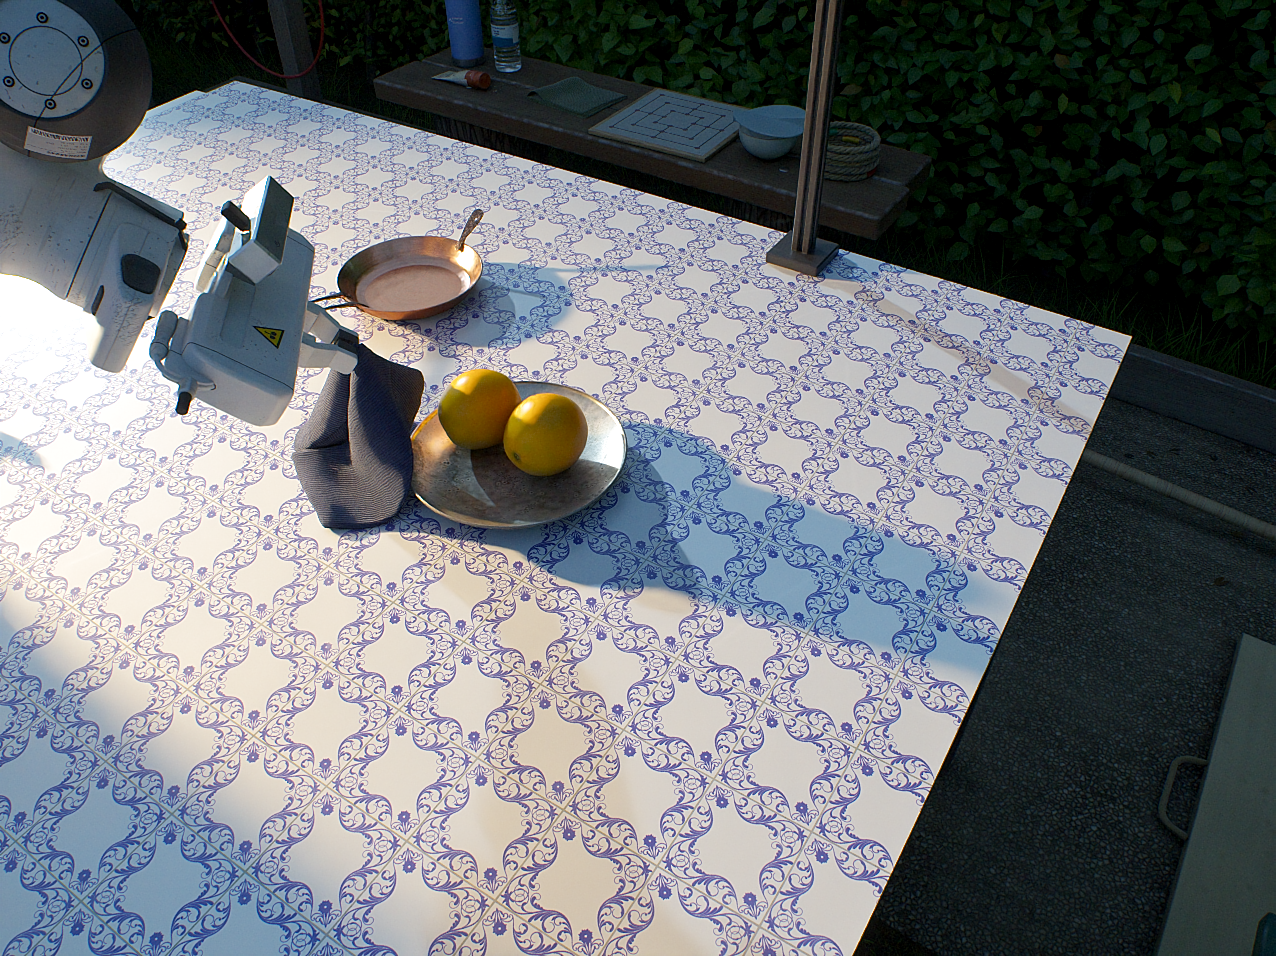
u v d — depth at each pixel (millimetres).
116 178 1208
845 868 548
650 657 658
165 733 615
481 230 1092
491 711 627
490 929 524
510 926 525
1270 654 1531
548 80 2270
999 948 1230
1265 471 1893
